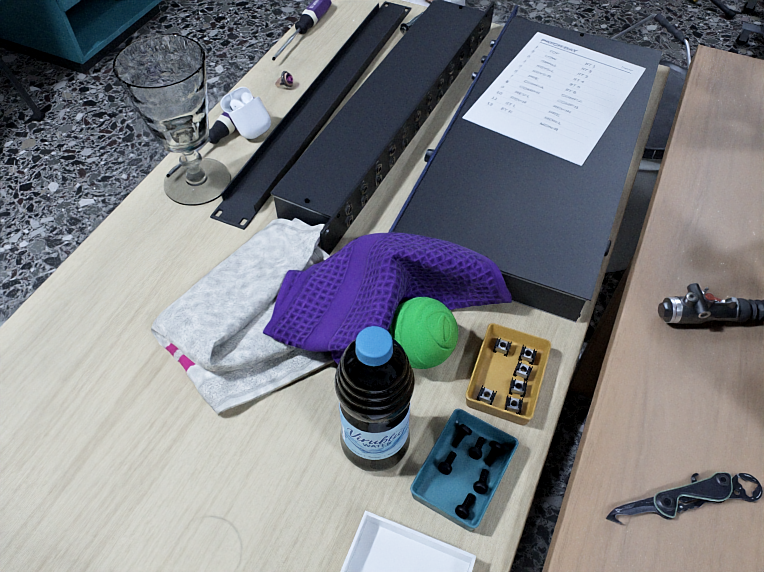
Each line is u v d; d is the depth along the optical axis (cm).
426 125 79.6
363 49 88.7
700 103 76.0
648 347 55.9
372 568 48.5
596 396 53.9
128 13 214.4
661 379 54.0
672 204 66.2
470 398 55.1
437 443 52.7
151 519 50.9
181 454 54.1
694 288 55.8
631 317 57.8
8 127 191.4
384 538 49.8
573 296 59.4
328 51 88.9
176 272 65.7
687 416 52.0
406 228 63.9
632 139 72.0
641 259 61.8
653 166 130.4
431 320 54.5
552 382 58.3
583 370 131.9
